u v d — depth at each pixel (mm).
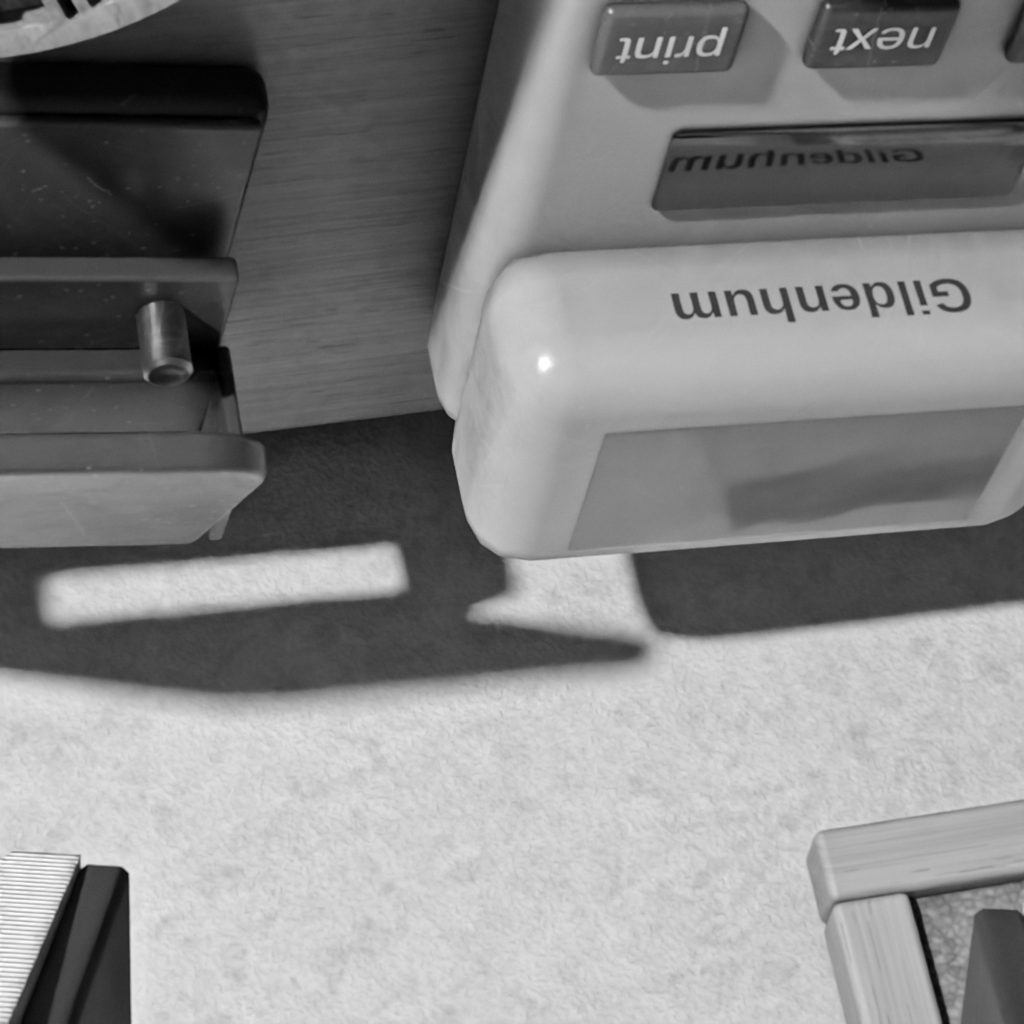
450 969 532
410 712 561
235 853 543
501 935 536
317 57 463
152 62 457
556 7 420
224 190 468
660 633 573
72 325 478
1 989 94
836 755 560
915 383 475
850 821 552
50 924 99
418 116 482
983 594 581
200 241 479
